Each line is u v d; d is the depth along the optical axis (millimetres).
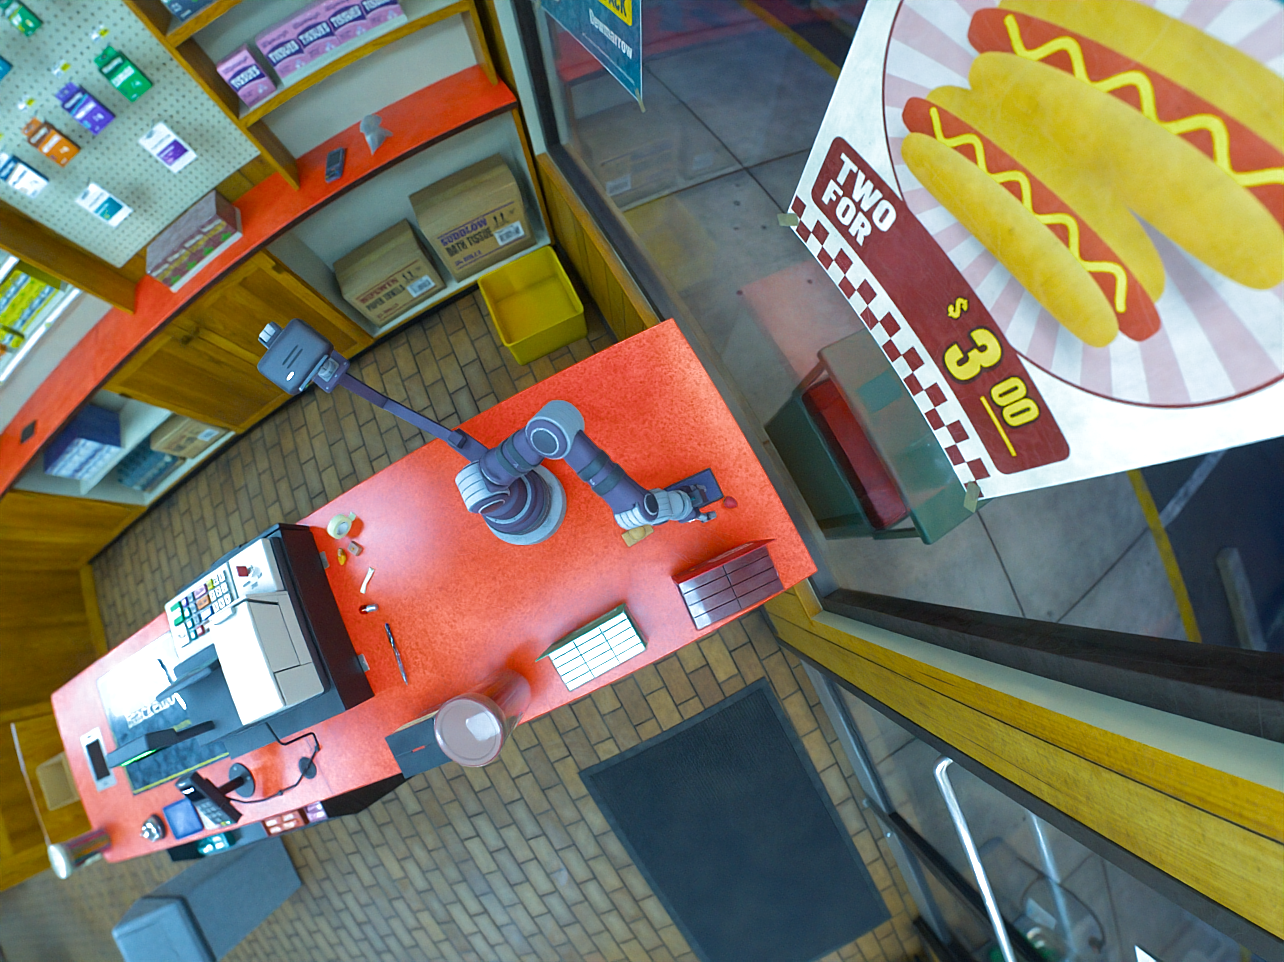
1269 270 108
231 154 959
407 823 1594
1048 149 194
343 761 794
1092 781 294
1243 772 144
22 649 1270
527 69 1032
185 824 764
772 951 1420
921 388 451
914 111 269
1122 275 192
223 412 1621
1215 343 151
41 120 510
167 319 1058
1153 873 217
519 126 1229
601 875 1534
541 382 909
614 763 1615
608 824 1572
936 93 242
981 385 363
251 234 1071
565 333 1804
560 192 1342
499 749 598
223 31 656
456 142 1405
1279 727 136
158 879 1523
